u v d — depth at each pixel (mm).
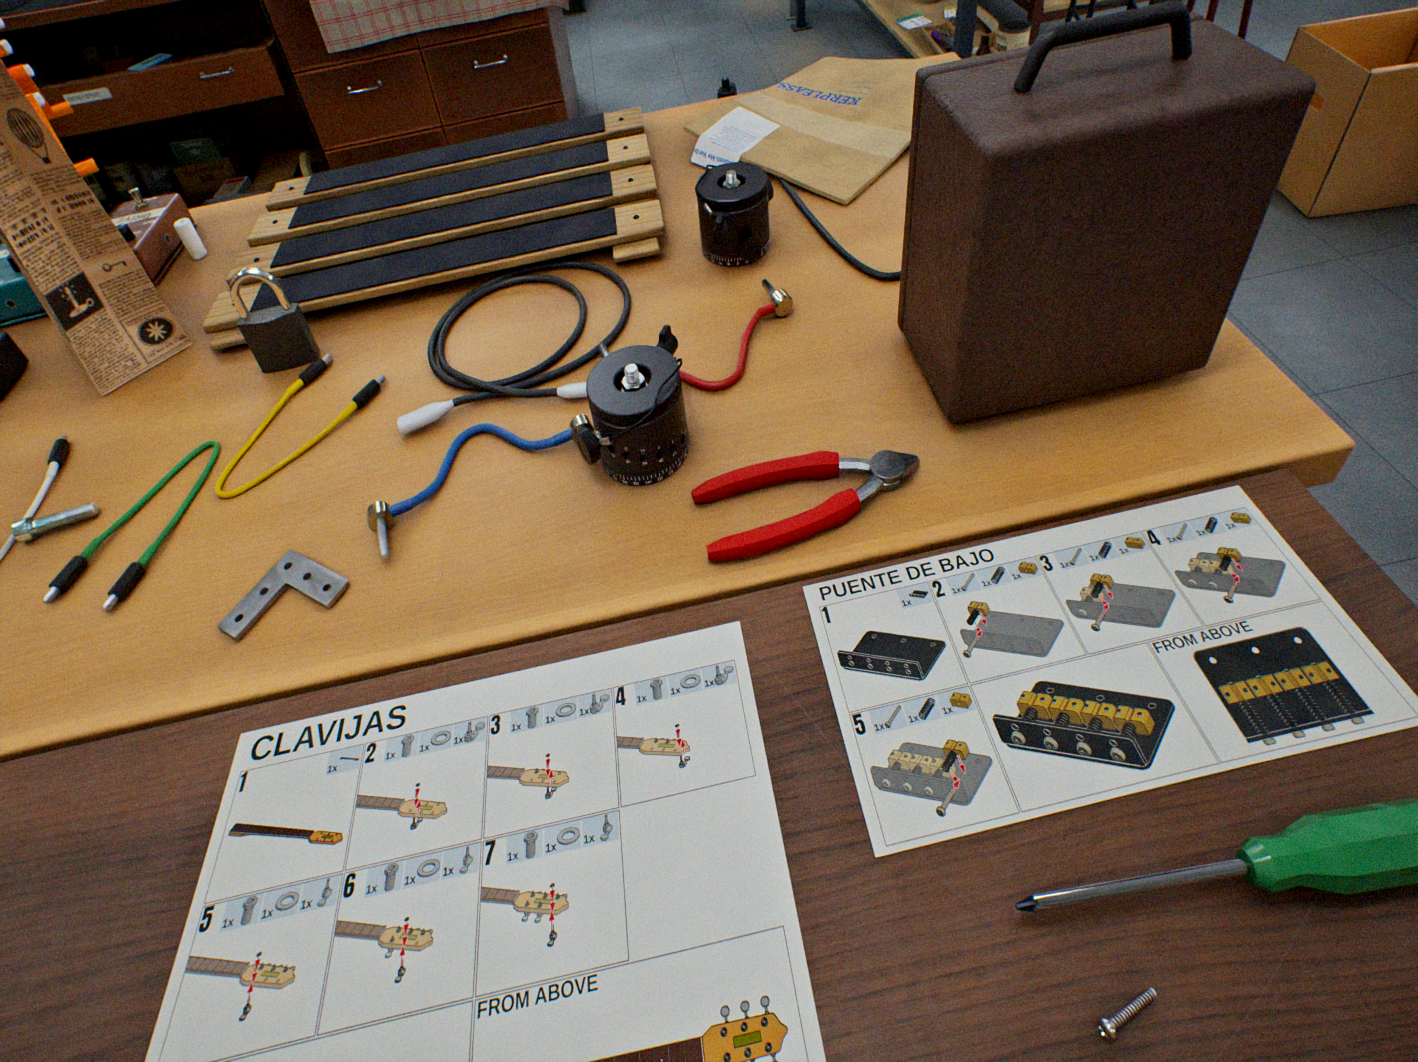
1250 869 307
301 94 2290
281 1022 327
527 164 804
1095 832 338
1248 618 395
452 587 474
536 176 787
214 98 2241
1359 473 1537
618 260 683
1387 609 390
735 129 812
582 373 597
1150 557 426
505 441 556
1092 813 343
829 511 460
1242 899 315
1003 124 403
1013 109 413
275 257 737
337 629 463
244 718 430
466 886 355
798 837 353
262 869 372
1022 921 319
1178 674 380
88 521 554
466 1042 314
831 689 398
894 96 825
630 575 463
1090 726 369
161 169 2766
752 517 482
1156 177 413
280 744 415
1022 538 445
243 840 382
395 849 370
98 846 390
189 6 2608
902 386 544
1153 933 311
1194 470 463
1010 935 316
